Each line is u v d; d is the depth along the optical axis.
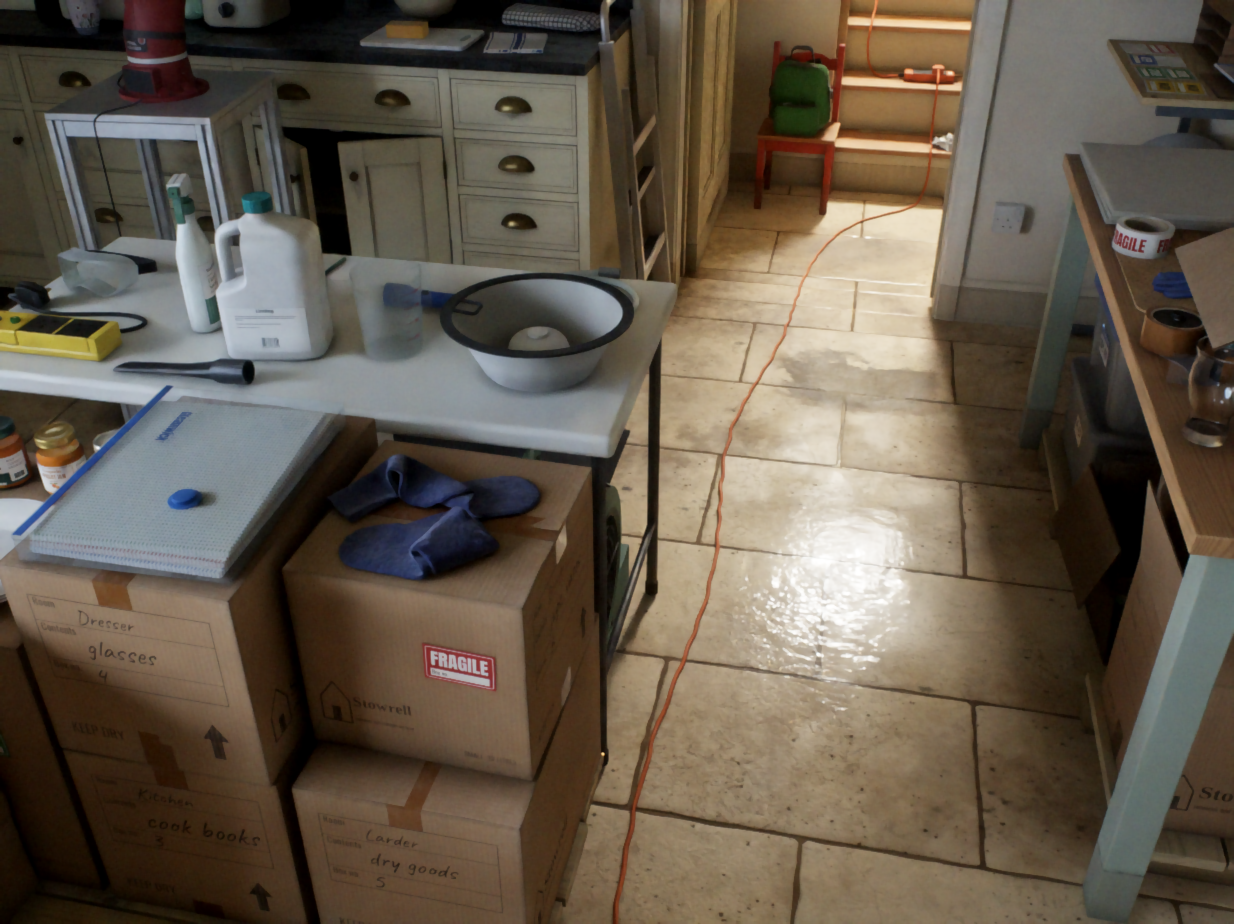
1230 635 1.583
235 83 2.923
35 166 3.558
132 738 1.629
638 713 2.323
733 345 3.674
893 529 2.843
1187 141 3.230
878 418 3.291
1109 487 2.584
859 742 2.255
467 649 1.519
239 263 2.356
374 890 1.699
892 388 3.436
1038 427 3.108
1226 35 2.939
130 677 1.559
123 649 1.532
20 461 1.913
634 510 2.916
